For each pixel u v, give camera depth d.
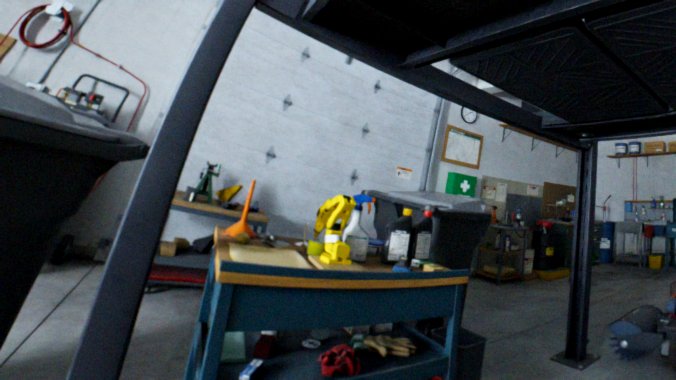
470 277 3.754
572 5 0.867
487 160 4.654
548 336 2.124
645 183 6.548
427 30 1.102
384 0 0.972
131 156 0.570
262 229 1.666
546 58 1.099
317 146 2.657
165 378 0.591
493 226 3.985
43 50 0.958
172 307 0.984
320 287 0.661
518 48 1.042
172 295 1.076
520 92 1.430
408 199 2.276
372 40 1.197
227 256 0.563
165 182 0.496
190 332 0.886
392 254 1.046
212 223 1.667
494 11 1.058
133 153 0.577
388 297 0.827
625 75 1.181
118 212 1.164
